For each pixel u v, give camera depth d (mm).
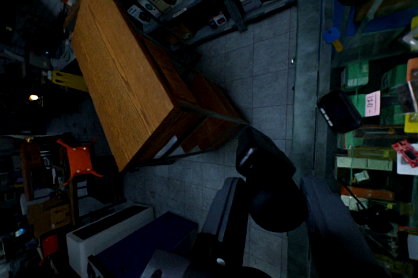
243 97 1351
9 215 4955
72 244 1538
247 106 1335
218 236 65
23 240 3964
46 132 5612
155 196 2146
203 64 1569
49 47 1831
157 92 515
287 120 1166
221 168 1518
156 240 1459
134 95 592
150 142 598
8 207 4932
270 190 75
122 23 611
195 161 1701
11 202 4981
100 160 1648
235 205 82
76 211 2018
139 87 571
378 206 229
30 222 1934
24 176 2468
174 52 1720
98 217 3064
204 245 61
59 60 1819
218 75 1478
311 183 74
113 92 683
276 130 1214
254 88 1292
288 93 1152
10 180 4777
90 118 3274
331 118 267
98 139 3105
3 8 1212
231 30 1379
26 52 2004
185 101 565
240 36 1335
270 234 1285
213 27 1326
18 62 2776
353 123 252
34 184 3299
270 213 76
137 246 1380
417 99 213
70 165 1374
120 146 675
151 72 527
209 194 1618
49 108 3183
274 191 74
